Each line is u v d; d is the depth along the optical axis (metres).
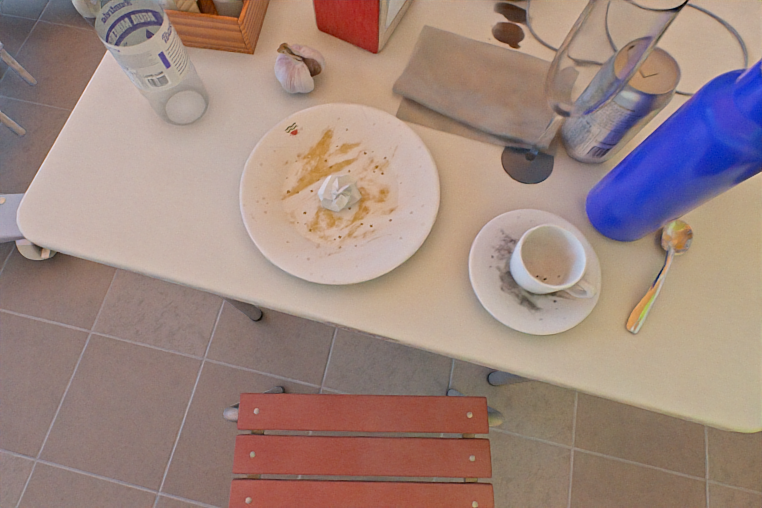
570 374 0.396
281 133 0.454
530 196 0.454
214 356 1.127
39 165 1.309
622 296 0.419
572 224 0.444
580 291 0.382
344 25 0.495
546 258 0.411
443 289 0.422
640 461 1.048
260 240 0.414
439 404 0.666
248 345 1.137
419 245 0.413
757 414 0.385
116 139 0.476
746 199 0.453
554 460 1.049
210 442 1.061
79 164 0.466
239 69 0.506
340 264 0.410
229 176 0.461
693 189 0.321
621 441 1.062
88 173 0.462
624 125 0.390
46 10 1.505
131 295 1.180
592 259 0.414
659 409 0.390
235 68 0.507
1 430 1.070
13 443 1.060
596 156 0.440
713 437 1.065
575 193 0.455
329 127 0.461
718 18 0.527
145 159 0.468
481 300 0.401
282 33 0.524
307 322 1.156
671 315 0.413
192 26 0.485
